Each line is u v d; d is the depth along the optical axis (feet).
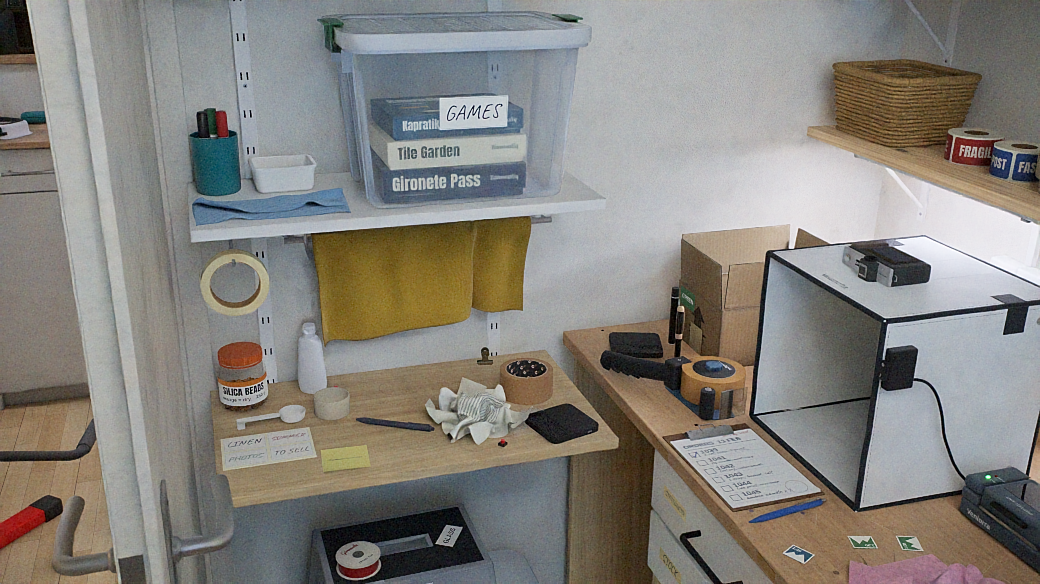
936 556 4.471
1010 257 6.146
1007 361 4.736
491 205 5.342
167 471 3.659
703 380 5.695
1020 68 5.937
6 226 10.717
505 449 5.542
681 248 6.473
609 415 7.001
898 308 4.564
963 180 5.418
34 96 11.444
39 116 11.218
